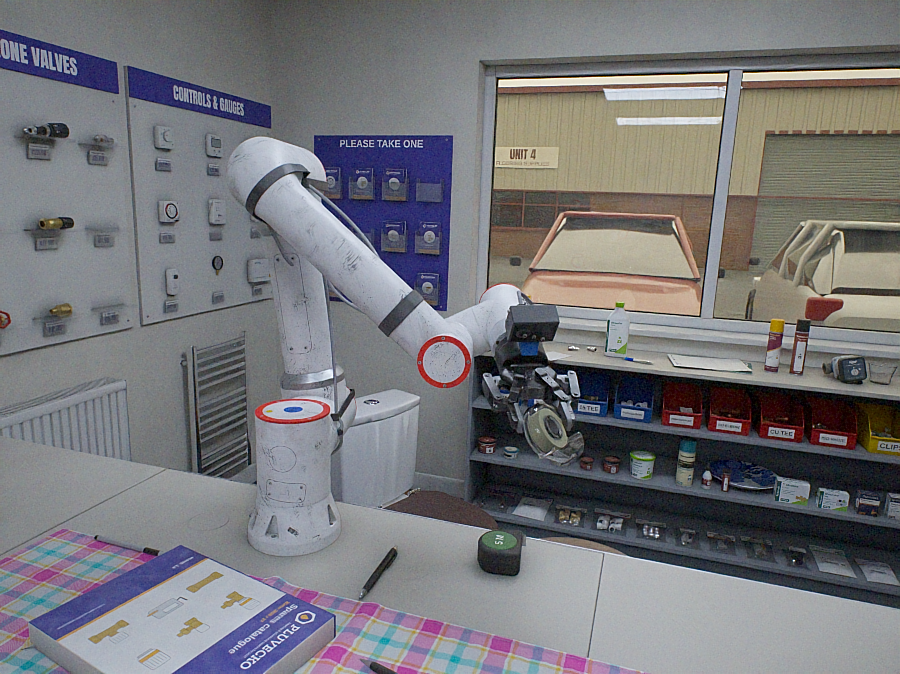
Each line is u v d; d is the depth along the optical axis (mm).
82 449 2165
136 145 2398
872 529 2685
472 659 757
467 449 2825
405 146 3026
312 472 969
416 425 2409
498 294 1030
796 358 2479
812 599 903
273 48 3159
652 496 2956
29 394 2095
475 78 2874
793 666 766
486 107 2996
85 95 2168
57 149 2087
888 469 2624
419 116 2988
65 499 1118
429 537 1034
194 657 698
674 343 2812
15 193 1965
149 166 2468
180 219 2657
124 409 2332
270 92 3201
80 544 974
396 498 2385
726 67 2654
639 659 768
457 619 831
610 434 2966
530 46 2775
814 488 2619
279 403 1021
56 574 895
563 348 2829
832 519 2727
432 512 2200
